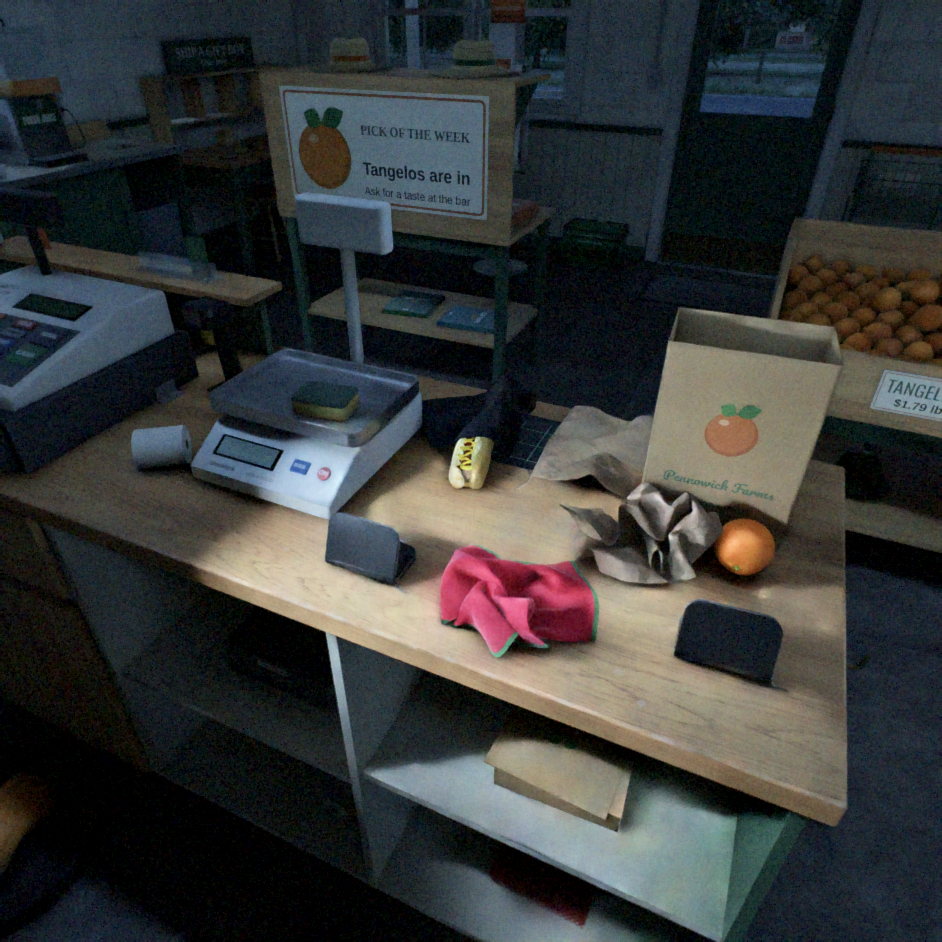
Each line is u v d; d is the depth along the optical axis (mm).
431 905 1326
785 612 889
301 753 1222
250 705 1306
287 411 1111
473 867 1384
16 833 1476
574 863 1028
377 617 880
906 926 1402
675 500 937
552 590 918
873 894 1452
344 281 1157
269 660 1296
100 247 3598
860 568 2297
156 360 1331
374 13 5000
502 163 2572
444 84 2510
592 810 1049
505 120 2485
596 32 4452
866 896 1449
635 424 1248
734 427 909
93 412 1229
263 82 2814
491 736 1206
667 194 4780
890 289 1971
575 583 914
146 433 1130
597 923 1300
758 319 948
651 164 4713
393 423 1143
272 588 924
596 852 1041
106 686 1374
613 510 1069
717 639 792
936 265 2151
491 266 4887
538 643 820
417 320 3275
